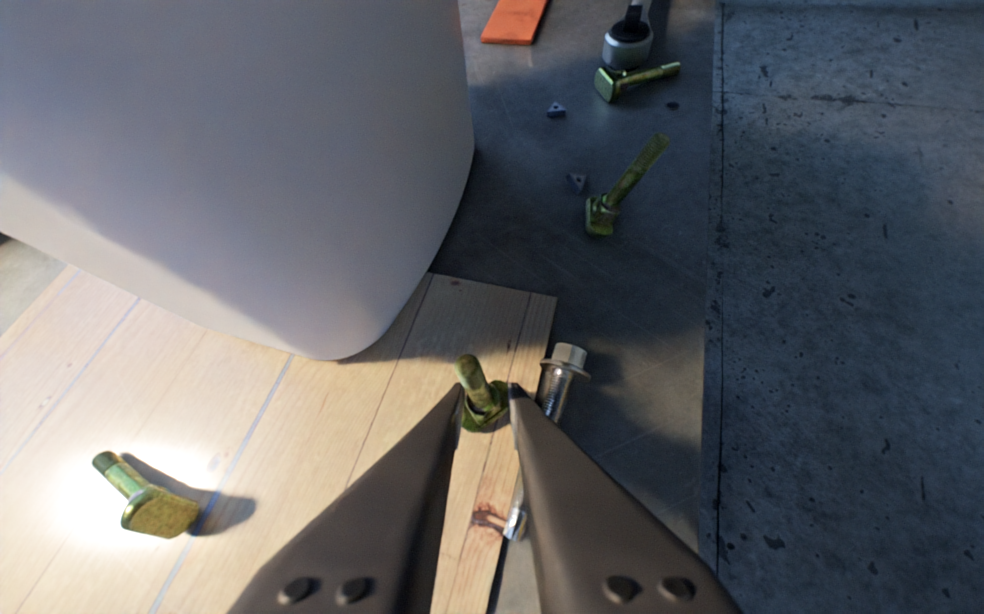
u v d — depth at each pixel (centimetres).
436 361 21.5
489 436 19.2
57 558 18.6
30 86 7.2
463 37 38.1
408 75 15.7
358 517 7.9
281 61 10.5
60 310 26.1
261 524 18.4
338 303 17.3
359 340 20.4
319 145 12.7
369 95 13.8
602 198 23.4
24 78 7.1
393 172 16.9
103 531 18.9
